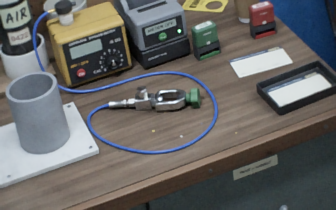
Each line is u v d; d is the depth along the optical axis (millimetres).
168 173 1620
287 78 1797
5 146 1742
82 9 1998
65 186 1634
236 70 1855
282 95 1752
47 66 1955
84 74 1873
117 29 1851
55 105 1668
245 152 1649
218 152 1650
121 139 1725
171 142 1693
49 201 1606
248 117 1720
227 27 2003
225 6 2082
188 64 1904
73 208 1580
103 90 1872
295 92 1754
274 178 1734
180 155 1657
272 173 1725
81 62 1861
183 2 2127
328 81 1771
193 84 1840
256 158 1667
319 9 2416
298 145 1713
